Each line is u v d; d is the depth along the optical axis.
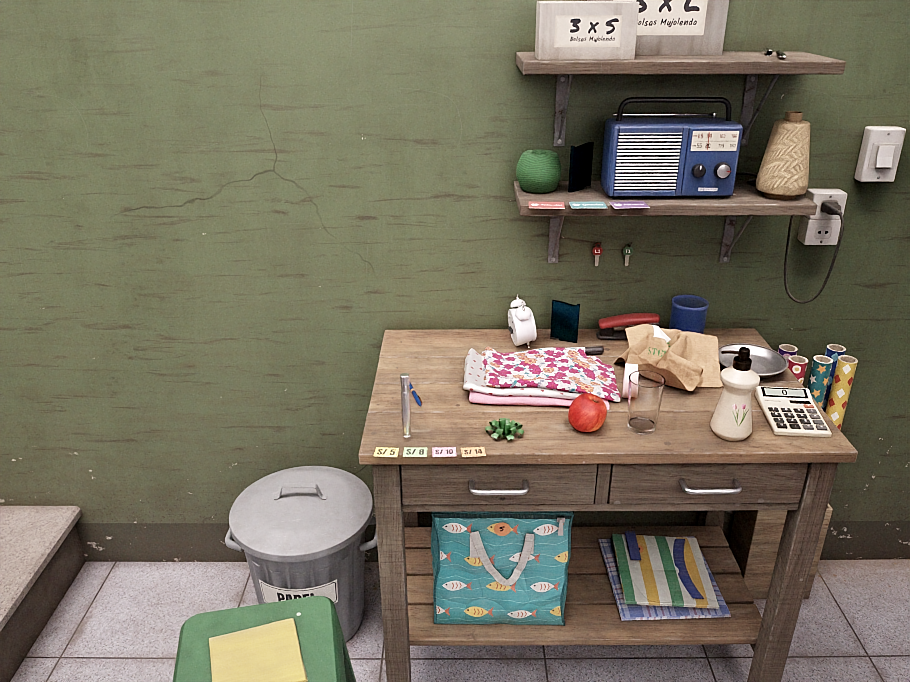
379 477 1.396
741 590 1.779
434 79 1.586
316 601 1.418
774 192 1.510
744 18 1.532
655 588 1.740
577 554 1.895
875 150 1.612
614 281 1.782
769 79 1.583
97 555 2.151
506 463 1.357
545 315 1.821
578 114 1.616
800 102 1.603
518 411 1.480
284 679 1.250
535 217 1.715
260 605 1.410
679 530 1.974
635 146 1.479
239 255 1.757
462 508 1.439
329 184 1.683
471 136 1.637
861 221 1.716
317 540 1.687
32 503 2.071
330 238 1.738
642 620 1.698
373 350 1.863
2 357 1.874
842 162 1.658
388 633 1.568
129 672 1.813
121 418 1.951
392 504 1.423
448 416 1.463
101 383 1.906
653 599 1.714
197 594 2.045
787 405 1.468
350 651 1.870
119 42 1.555
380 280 1.783
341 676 1.283
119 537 2.122
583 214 1.506
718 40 1.467
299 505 1.769
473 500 1.425
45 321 1.831
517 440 1.386
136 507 2.076
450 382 1.587
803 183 1.501
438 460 1.355
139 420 1.953
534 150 1.582
